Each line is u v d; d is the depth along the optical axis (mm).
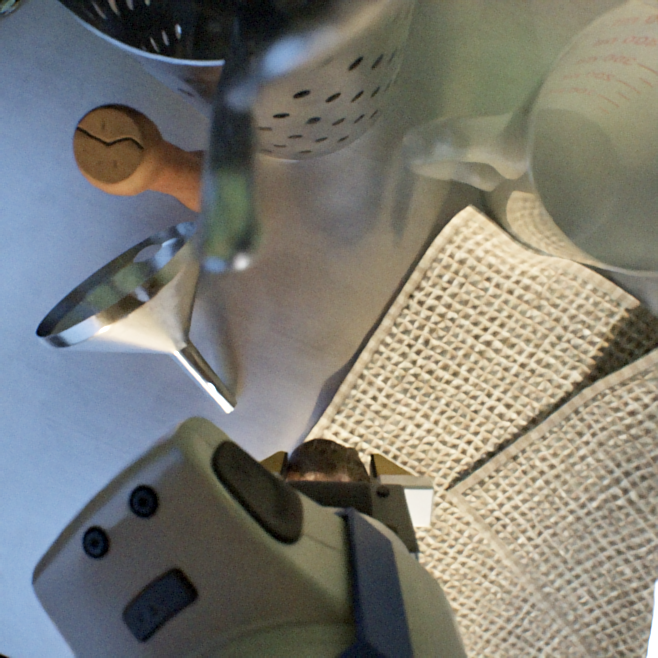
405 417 295
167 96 273
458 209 274
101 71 273
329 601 106
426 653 106
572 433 288
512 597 313
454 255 276
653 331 273
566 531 300
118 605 114
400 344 288
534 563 305
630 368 270
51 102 277
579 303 276
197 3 256
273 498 126
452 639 121
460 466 299
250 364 298
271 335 294
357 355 293
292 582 107
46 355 305
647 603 295
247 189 54
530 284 276
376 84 199
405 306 283
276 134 207
